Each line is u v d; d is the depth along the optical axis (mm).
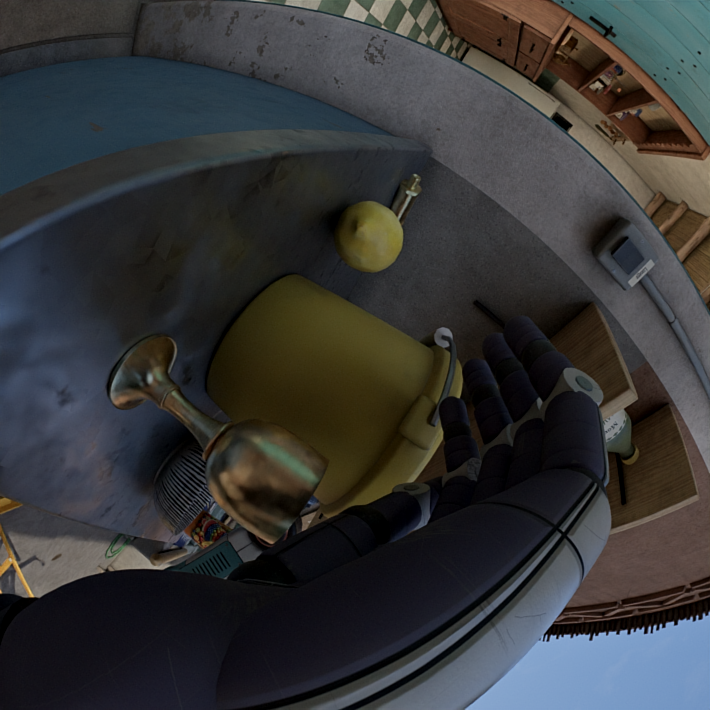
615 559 678
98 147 85
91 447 111
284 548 68
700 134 512
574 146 259
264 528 100
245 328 185
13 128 72
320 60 320
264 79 368
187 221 93
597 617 1048
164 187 73
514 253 392
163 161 72
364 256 222
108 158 63
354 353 185
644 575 651
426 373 190
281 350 181
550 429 57
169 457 217
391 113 344
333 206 208
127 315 94
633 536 577
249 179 107
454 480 109
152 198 72
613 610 901
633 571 670
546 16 621
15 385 56
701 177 902
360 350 187
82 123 95
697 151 592
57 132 82
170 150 78
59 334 66
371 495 166
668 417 341
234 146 95
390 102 333
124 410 125
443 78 280
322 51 308
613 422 327
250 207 122
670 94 487
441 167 367
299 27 287
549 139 269
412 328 566
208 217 102
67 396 82
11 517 761
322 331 188
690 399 323
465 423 132
